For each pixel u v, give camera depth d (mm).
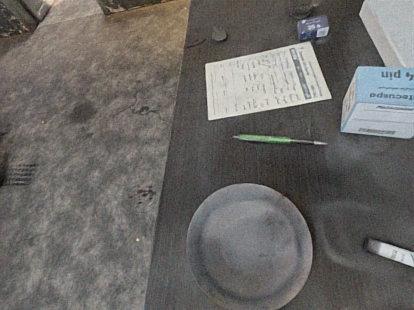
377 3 419
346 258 279
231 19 539
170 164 398
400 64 350
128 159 1569
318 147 350
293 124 378
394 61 363
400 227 280
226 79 456
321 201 314
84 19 2608
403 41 373
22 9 2634
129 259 1258
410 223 279
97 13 2601
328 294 267
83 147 1717
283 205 294
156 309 302
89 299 1211
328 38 443
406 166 309
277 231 304
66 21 2686
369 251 276
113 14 2507
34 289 1306
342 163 331
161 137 1589
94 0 2763
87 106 1917
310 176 333
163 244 338
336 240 290
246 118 404
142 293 1164
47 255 1384
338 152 339
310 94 395
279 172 347
